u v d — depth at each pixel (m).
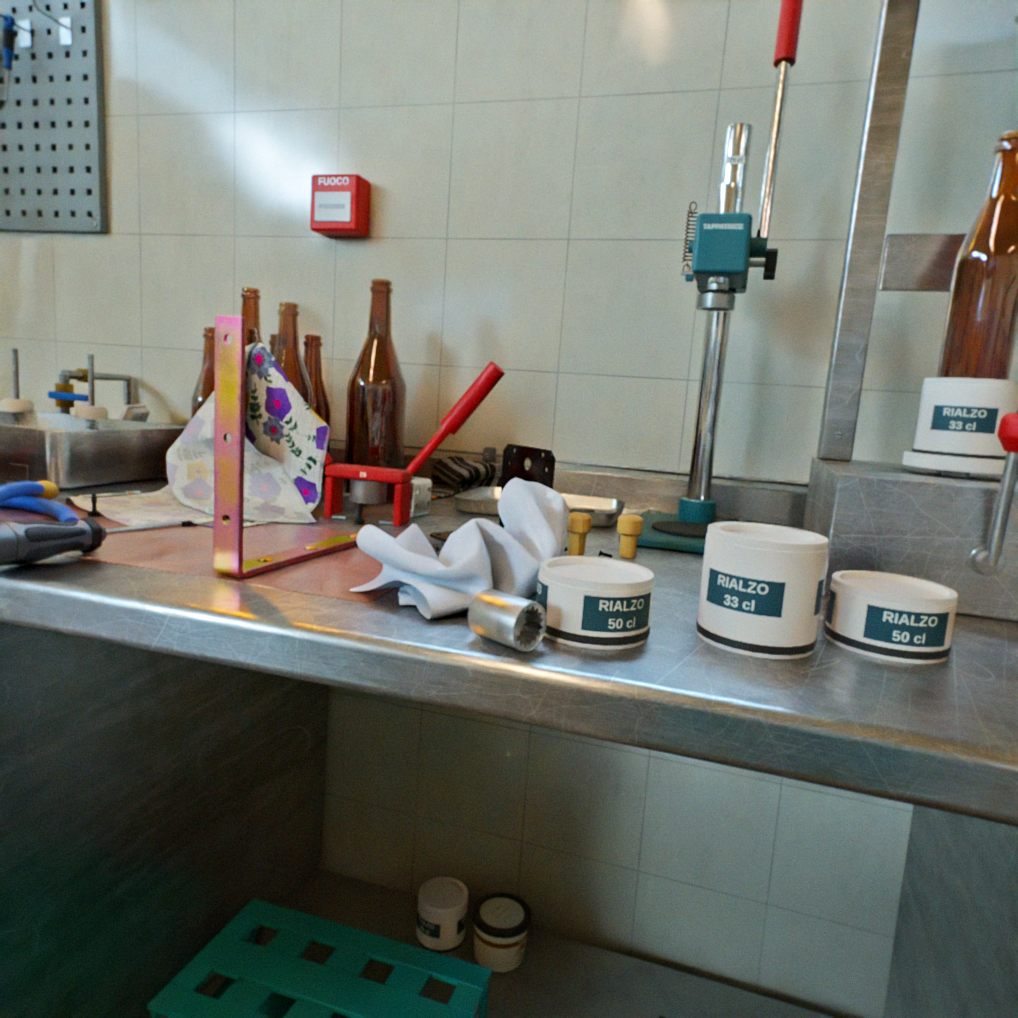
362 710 1.370
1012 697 0.463
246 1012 0.943
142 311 1.404
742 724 0.420
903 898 1.088
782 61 0.879
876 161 0.820
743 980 1.218
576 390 1.179
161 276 1.382
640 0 1.083
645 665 0.470
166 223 1.365
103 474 1.024
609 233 1.135
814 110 1.035
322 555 0.703
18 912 0.791
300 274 1.298
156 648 0.539
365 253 1.257
